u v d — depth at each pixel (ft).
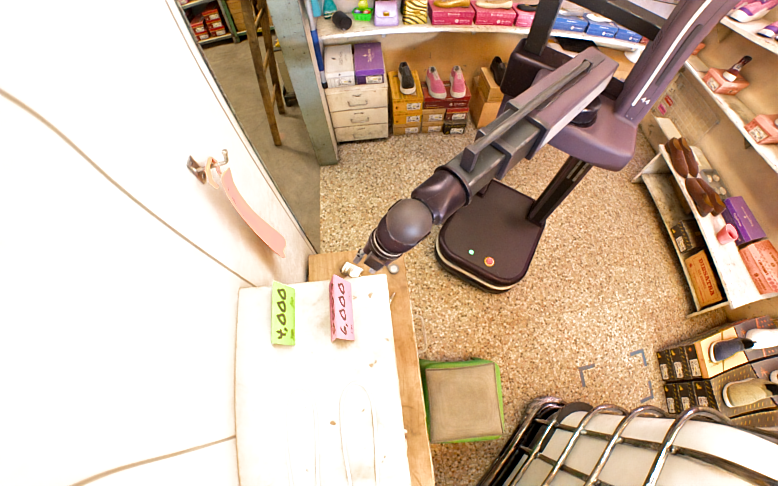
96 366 0.588
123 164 0.779
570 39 5.420
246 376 1.342
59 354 0.486
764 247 3.895
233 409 1.262
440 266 5.602
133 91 0.804
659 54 1.771
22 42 0.454
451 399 3.386
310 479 1.150
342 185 6.389
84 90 0.595
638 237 5.837
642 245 5.754
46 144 0.496
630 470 1.854
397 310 2.786
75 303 0.560
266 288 1.533
